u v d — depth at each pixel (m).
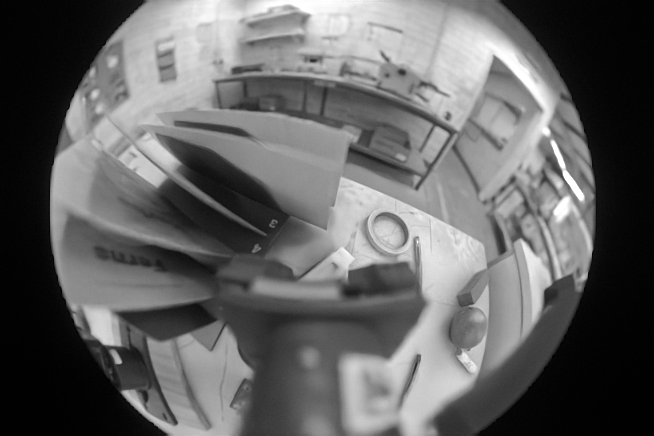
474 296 0.137
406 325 0.055
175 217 0.131
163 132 0.119
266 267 0.082
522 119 0.683
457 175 2.137
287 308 0.051
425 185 1.688
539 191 2.046
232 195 0.225
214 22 0.619
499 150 1.405
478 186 1.977
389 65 0.843
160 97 0.798
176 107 1.103
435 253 0.215
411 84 0.891
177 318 0.077
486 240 1.296
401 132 1.566
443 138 1.552
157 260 0.085
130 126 0.593
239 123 0.129
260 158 0.094
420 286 0.170
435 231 0.244
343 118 1.992
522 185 0.878
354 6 0.666
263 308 0.051
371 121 1.868
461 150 2.750
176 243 0.075
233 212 0.207
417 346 0.125
